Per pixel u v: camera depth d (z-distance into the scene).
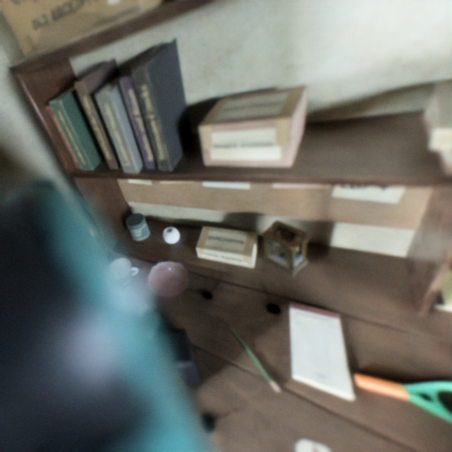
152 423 0.076
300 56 0.547
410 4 0.455
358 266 0.723
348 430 0.524
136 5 0.458
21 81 0.685
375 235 0.712
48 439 0.061
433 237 0.561
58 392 0.060
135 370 0.078
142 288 0.875
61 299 0.062
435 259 0.545
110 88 0.602
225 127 0.532
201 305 0.768
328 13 0.496
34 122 1.036
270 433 0.548
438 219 0.547
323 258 0.764
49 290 0.062
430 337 0.587
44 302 0.062
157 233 1.044
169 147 0.625
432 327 0.597
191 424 0.112
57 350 0.060
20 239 0.068
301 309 0.677
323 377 0.576
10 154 0.964
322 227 0.764
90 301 0.064
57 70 0.773
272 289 0.741
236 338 0.680
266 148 0.518
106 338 0.062
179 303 0.794
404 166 0.438
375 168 0.452
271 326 0.676
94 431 0.064
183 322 0.749
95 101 0.654
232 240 0.841
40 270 0.064
